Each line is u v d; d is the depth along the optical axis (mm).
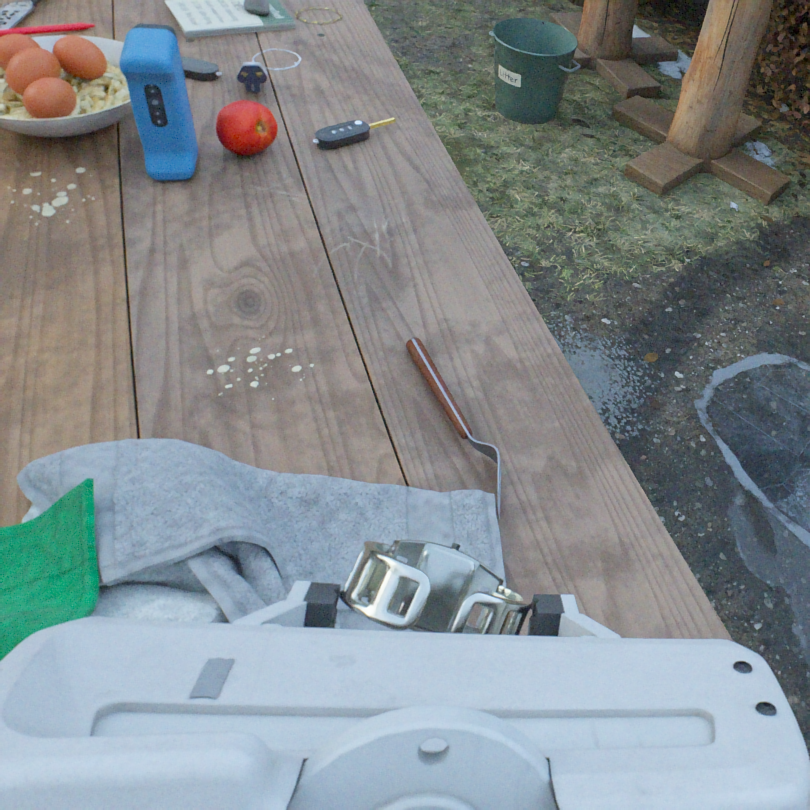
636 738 184
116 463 488
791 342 1976
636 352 1814
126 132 825
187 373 609
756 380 1838
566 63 2410
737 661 222
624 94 2790
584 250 2063
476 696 186
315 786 146
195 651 181
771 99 2983
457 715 157
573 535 586
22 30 907
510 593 277
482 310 750
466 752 155
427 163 917
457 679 191
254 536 463
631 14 2853
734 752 181
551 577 555
